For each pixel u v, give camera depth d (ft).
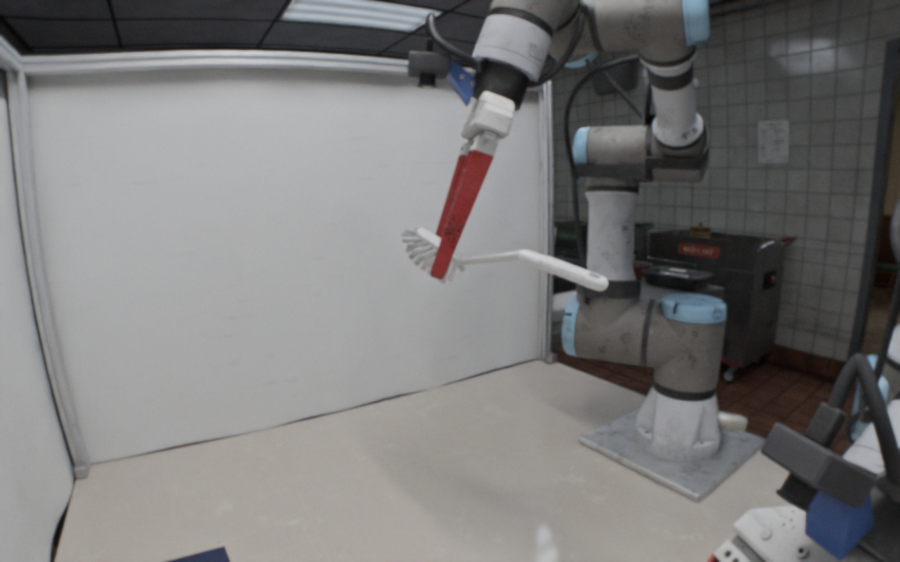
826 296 8.392
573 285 3.823
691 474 1.771
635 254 12.001
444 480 1.947
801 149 8.393
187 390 2.195
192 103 1.972
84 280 1.850
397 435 2.347
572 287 3.827
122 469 1.949
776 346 9.522
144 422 2.095
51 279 1.772
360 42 13.300
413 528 1.644
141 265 1.991
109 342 1.953
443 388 2.909
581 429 2.312
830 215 8.097
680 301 1.891
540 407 2.589
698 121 1.657
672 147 1.724
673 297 1.966
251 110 2.110
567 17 1.319
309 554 1.500
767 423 7.145
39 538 1.288
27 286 1.673
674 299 1.930
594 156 1.965
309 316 2.465
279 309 2.369
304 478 1.971
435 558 1.484
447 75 1.334
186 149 2.003
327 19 11.204
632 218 2.001
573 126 14.093
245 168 2.148
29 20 8.082
